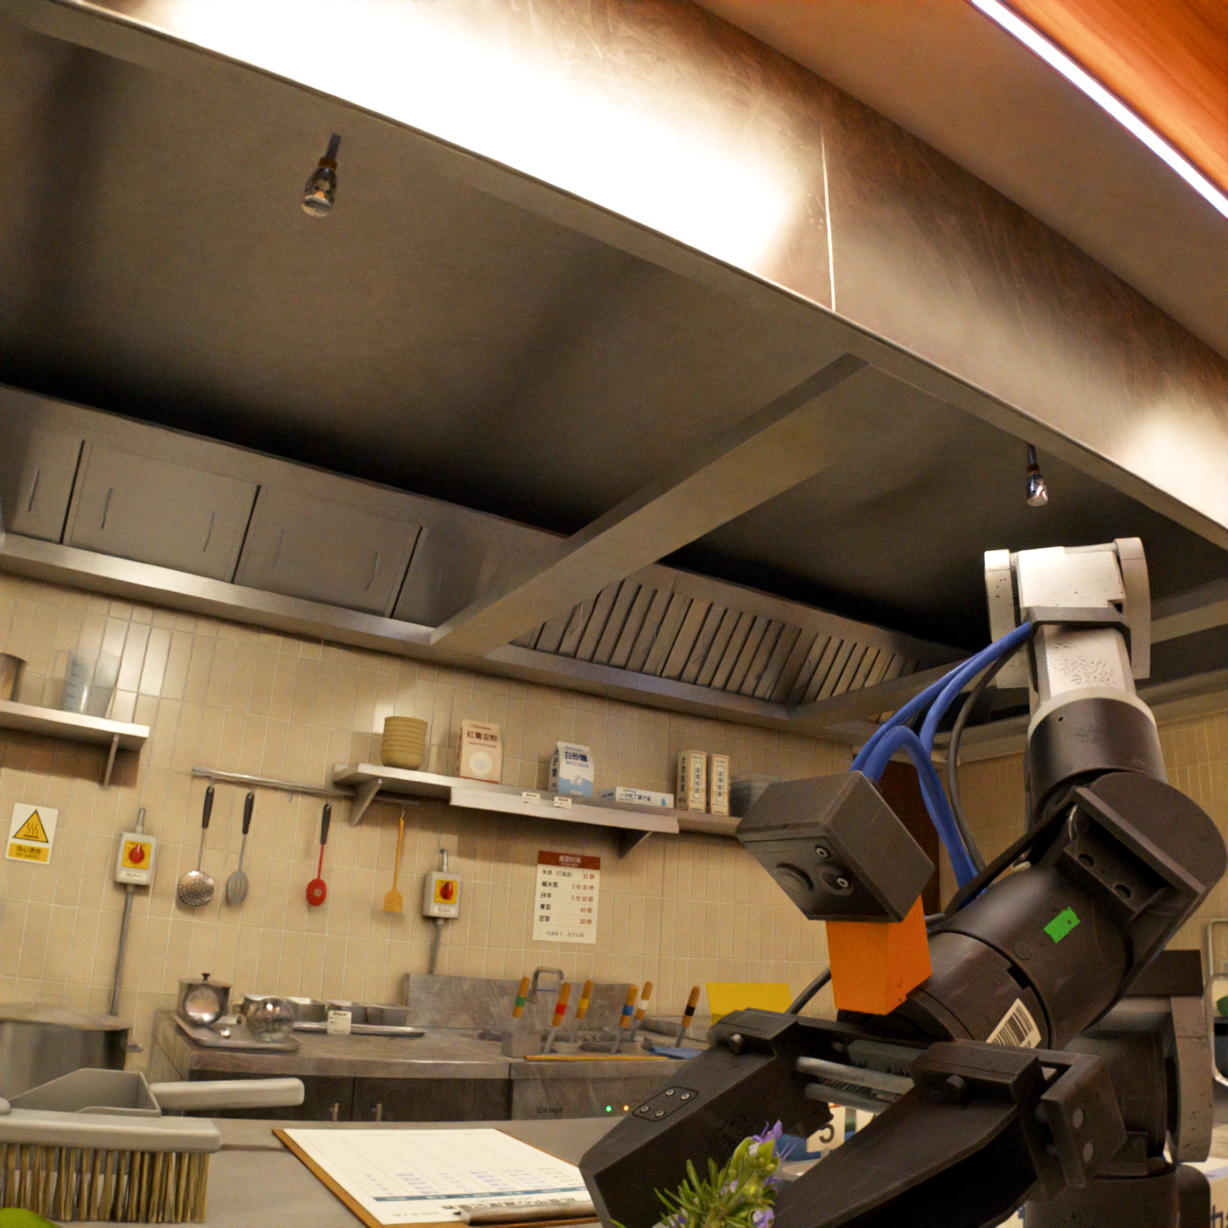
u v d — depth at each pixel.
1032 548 3.236
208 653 2.833
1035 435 1.620
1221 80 1.012
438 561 3.011
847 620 3.688
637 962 3.306
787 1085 0.293
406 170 1.756
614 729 3.500
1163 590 3.508
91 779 2.571
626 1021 2.487
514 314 2.189
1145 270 1.901
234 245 1.971
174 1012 2.448
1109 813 0.317
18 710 2.274
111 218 1.879
